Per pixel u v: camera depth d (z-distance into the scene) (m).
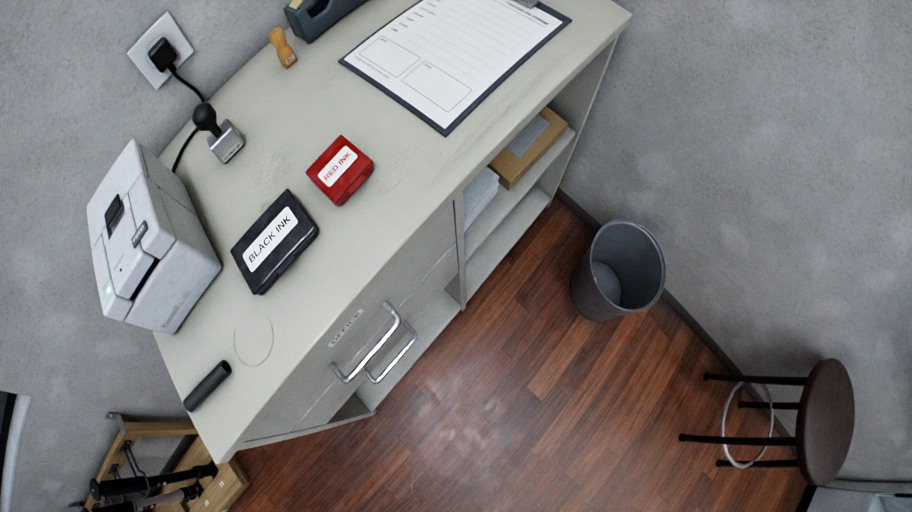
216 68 0.422
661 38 0.511
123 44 0.254
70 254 0.313
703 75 0.492
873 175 0.274
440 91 0.413
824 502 0.640
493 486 0.922
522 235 1.165
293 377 0.328
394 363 0.580
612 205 0.993
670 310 1.076
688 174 0.682
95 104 0.260
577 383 1.014
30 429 0.256
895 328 0.310
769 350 0.755
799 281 0.548
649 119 0.673
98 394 0.465
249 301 0.337
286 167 0.388
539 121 0.787
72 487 0.403
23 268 0.218
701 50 0.460
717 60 0.447
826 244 0.437
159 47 0.293
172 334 0.314
